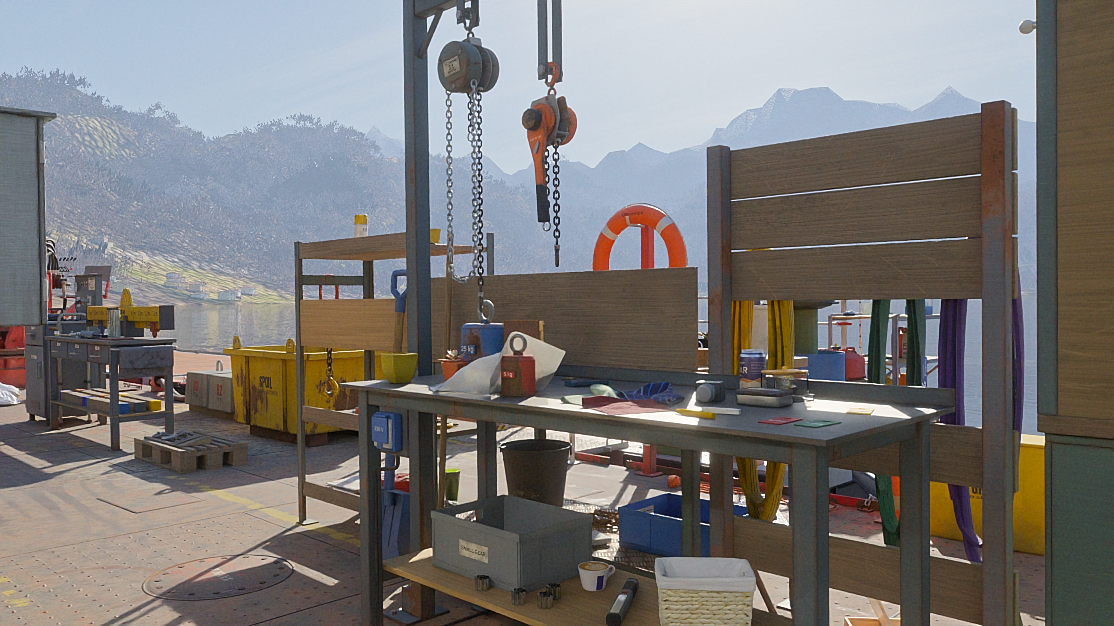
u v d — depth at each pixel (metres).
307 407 4.092
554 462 3.430
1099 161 1.764
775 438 1.569
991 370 1.924
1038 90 1.837
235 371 6.940
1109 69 1.748
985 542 1.940
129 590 3.212
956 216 2.020
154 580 3.308
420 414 2.855
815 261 2.276
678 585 2.059
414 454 2.869
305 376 6.162
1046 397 1.838
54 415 7.327
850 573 2.223
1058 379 1.824
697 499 2.540
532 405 2.030
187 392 8.434
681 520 2.827
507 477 3.491
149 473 5.413
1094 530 1.795
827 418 1.760
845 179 2.213
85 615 2.958
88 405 6.767
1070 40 1.797
